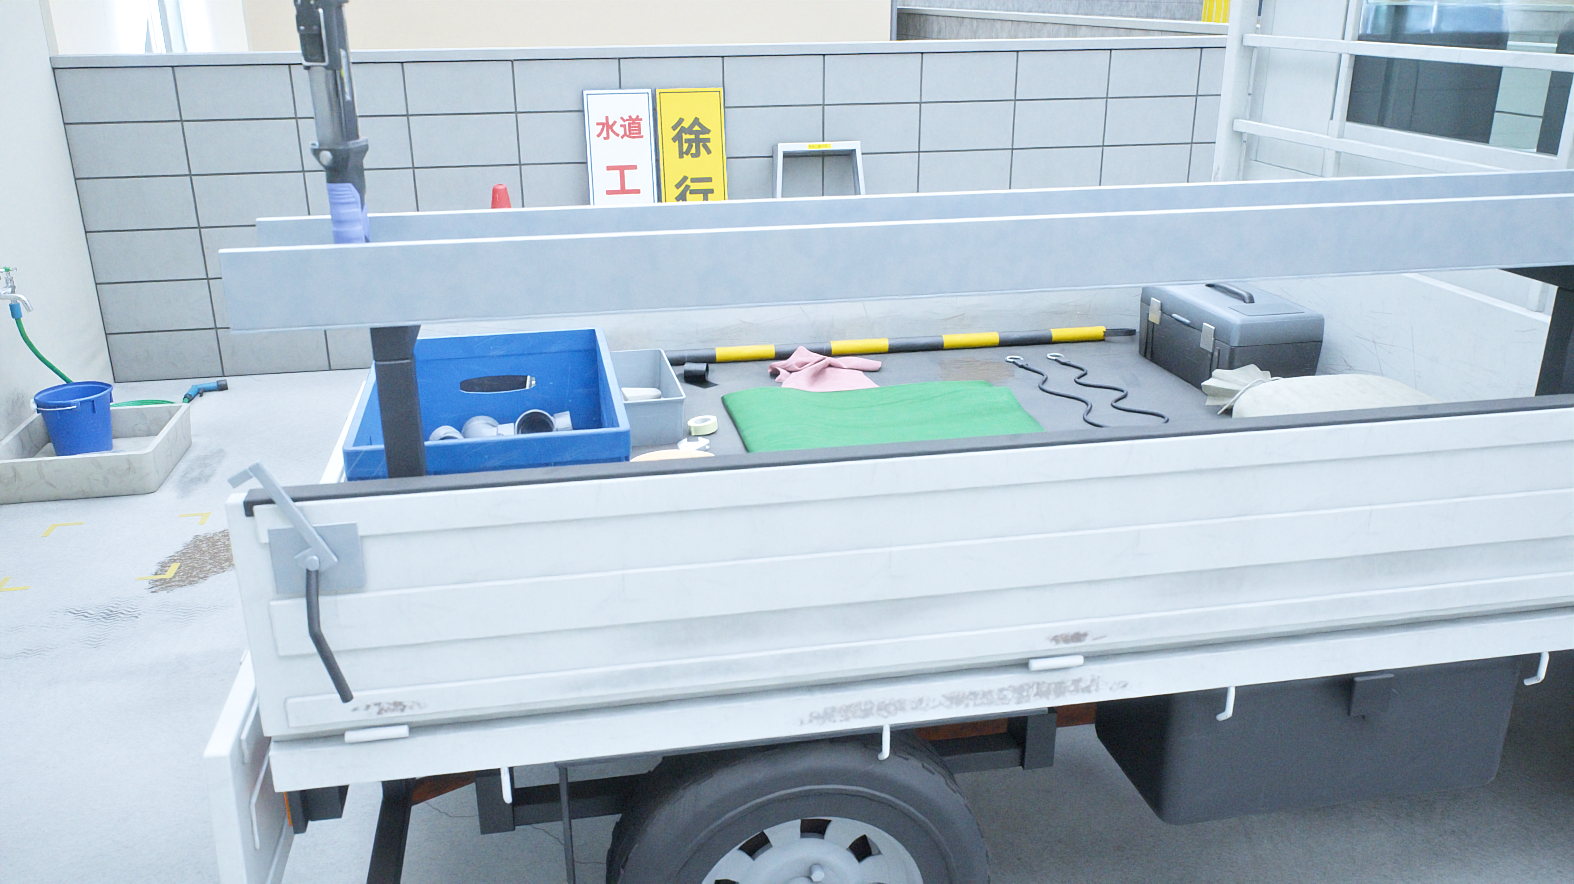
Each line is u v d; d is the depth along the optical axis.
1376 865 2.169
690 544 1.445
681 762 1.658
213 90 4.612
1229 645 1.663
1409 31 2.444
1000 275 1.440
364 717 1.437
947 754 1.920
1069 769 2.442
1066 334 2.943
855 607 1.513
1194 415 2.455
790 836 1.695
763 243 1.377
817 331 2.907
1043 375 2.698
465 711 1.464
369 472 1.550
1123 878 2.143
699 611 1.469
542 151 4.897
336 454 2.342
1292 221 1.484
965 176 5.242
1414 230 1.518
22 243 4.137
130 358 4.878
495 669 1.453
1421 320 2.285
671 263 1.366
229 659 2.869
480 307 1.344
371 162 4.796
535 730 1.498
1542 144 2.141
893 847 1.710
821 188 5.148
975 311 2.962
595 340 2.080
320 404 4.627
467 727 1.493
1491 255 1.549
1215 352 2.523
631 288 1.367
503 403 2.087
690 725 1.534
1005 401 2.459
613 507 1.405
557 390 2.098
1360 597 1.639
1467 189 1.723
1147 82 5.248
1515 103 4.476
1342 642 1.675
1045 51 5.125
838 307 2.897
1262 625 1.625
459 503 1.371
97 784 2.421
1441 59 2.219
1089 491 1.518
